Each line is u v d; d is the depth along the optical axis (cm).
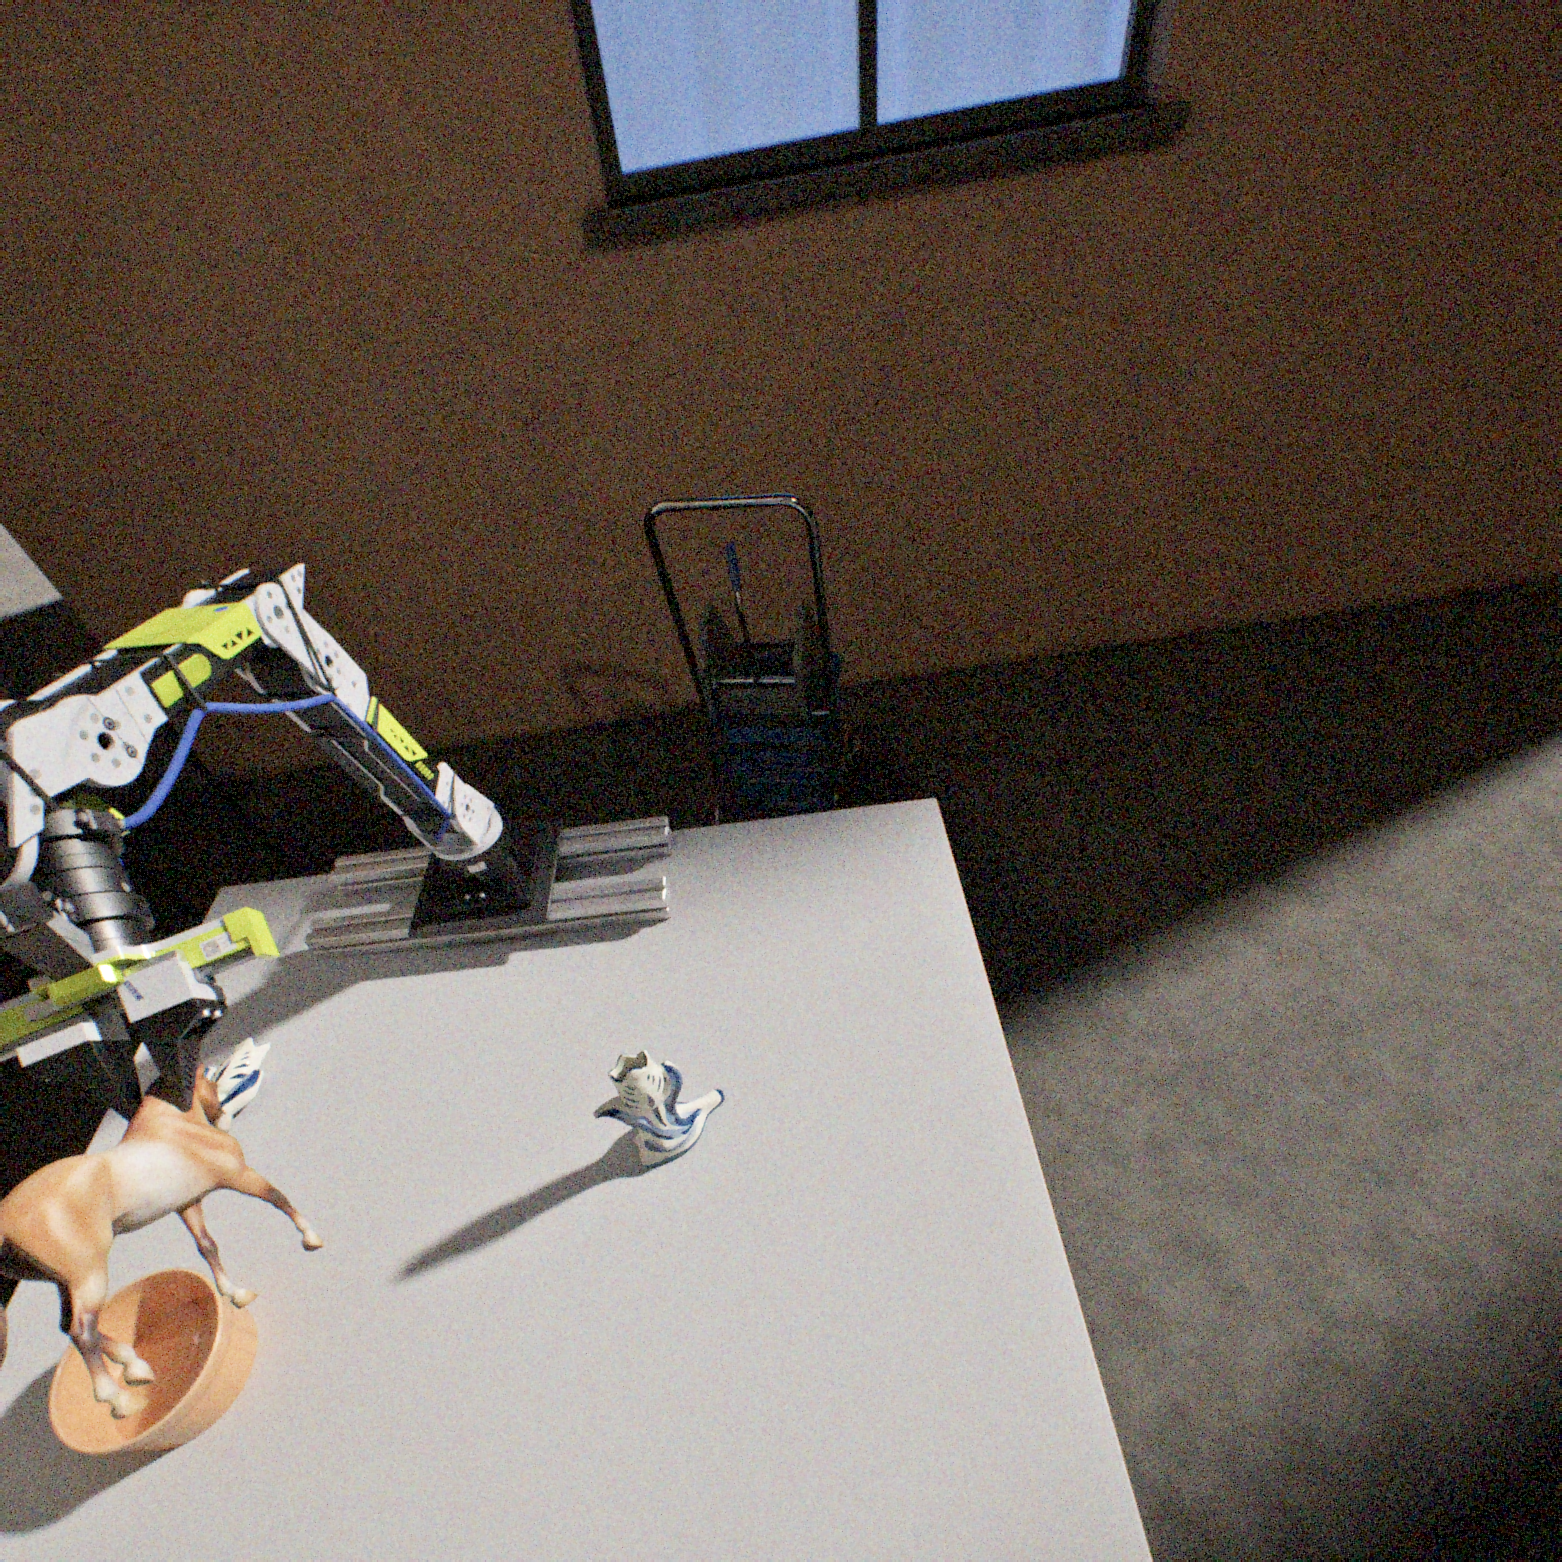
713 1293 74.6
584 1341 73.4
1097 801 225.0
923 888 102.0
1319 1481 126.4
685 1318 73.5
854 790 240.9
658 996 96.8
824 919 101.0
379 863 113.6
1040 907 204.3
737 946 100.1
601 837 109.9
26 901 42.2
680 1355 71.7
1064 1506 61.5
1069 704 252.9
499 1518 65.8
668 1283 75.7
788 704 185.7
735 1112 85.9
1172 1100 168.2
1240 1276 145.9
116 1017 51.0
